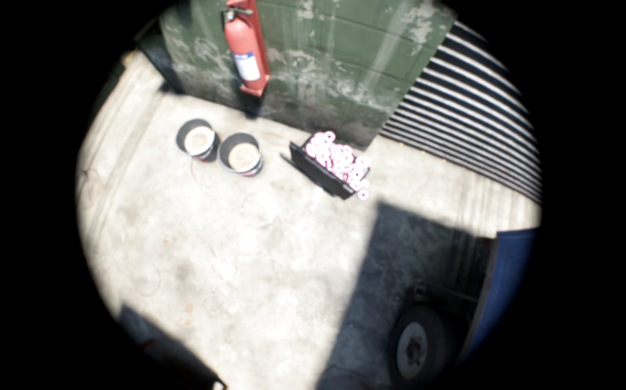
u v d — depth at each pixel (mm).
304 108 1358
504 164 1354
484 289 765
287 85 1187
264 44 934
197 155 1392
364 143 1515
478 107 1021
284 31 828
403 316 1302
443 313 1070
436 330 958
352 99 1111
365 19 663
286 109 1446
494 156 1347
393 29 661
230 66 1176
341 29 736
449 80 954
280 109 1474
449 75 939
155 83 1782
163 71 1449
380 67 845
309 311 1393
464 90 979
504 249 734
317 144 1522
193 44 1065
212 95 1601
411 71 802
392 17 619
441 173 1625
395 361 1260
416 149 1665
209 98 1669
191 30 956
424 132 1446
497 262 752
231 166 1456
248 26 775
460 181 1613
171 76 1493
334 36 777
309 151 1438
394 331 1325
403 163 1637
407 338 1202
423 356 998
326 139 1488
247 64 926
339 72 958
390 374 1130
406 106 1255
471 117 1127
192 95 1711
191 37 1011
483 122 1118
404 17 602
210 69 1264
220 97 1593
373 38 726
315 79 1062
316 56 910
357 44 777
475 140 1289
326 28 753
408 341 1186
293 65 1015
